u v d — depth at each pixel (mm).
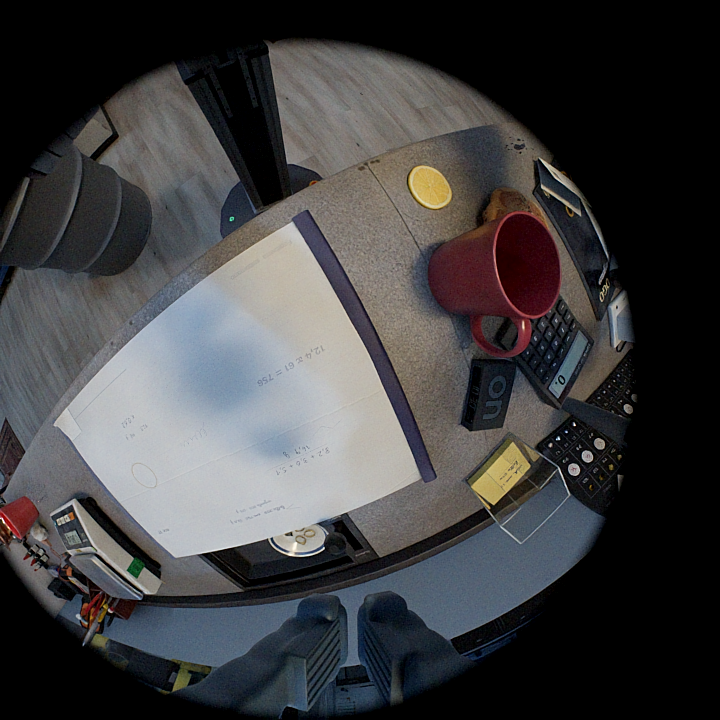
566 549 150
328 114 848
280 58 700
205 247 1105
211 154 946
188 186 1004
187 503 295
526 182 156
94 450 284
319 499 278
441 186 174
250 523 298
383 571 298
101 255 884
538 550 182
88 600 427
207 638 301
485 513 273
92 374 255
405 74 686
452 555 268
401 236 196
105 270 1036
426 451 251
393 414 240
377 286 212
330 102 818
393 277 208
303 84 779
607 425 147
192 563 355
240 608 356
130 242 993
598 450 173
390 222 193
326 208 193
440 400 240
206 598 384
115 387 251
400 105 785
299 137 906
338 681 1776
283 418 248
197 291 215
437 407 243
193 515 302
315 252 199
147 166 958
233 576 368
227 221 838
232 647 271
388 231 196
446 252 169
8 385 1468
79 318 1242
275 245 200
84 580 401
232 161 478
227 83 230
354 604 281
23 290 1189
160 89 761
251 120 351
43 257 603
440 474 268
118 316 1229
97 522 307
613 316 174
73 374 1364
